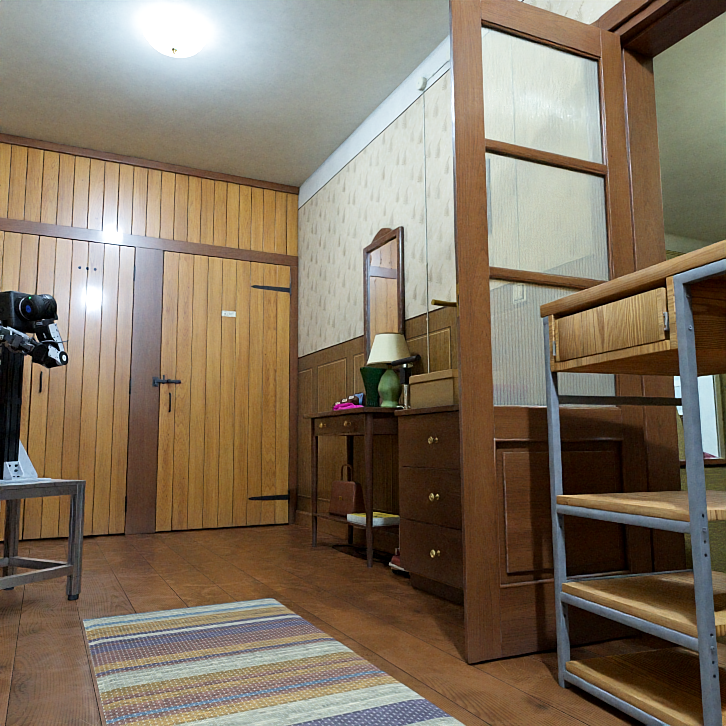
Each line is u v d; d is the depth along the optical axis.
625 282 1.442
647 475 2.180
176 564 3.322
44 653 1.904
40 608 2.435
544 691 1.586
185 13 3.178
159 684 1.634
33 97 3.932
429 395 2.712
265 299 5.089
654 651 1.682
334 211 4.622
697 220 6.191
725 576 1.698
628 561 2.045
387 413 3.347
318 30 3.315
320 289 4.792
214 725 1.392
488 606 1.814
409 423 2.752
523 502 1.911
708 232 6.547
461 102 1.976
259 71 3.675
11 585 2.335
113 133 4.391
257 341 5.021
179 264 4.818
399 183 3.763
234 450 4.844
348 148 4.451
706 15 2.189
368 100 3.992
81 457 4.374
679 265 1.297
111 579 2.958
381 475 3.792
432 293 3.379
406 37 3.377
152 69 3.648
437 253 3.354
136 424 4.555
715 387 6.716
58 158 4.535
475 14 2.042
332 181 4.682
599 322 1.516
